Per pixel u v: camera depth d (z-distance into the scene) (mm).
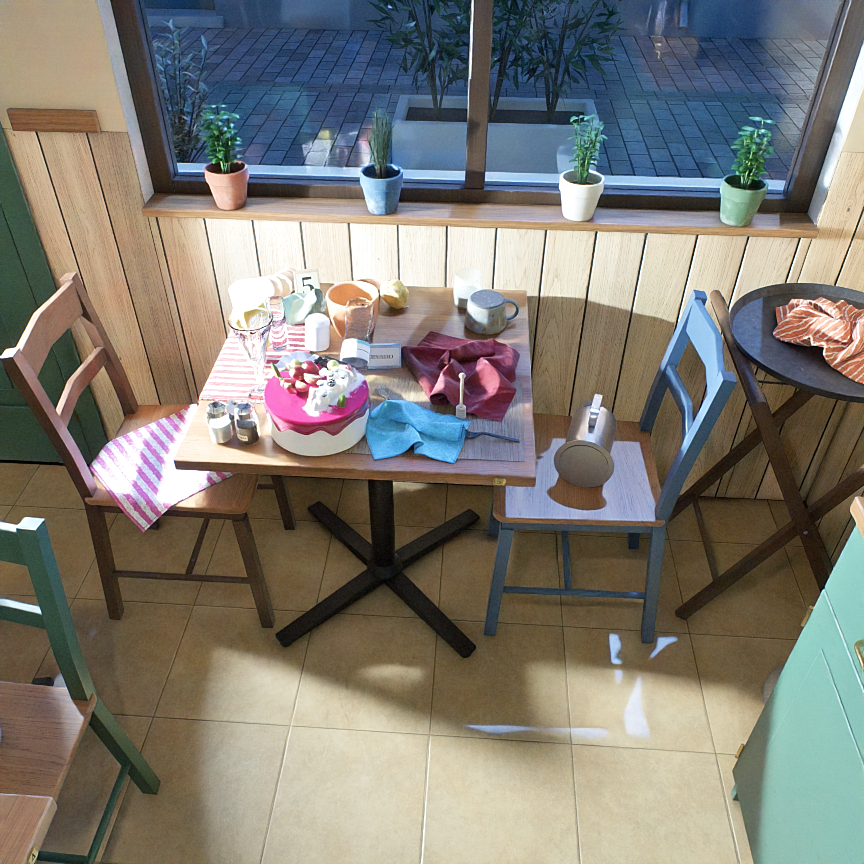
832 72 1760
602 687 1993
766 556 1969
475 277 2067
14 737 1400
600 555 2325
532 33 3697
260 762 1841
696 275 2021
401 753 1859
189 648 2077
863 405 2154
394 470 1515
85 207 2014
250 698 1967
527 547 2348
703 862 1676
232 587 2231
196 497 1858
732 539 2374
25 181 1980
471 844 1703
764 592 2223
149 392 2389
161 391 2383
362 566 2290
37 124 1866
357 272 2081
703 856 1686
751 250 1967
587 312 2112
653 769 1831
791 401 2089
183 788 1794
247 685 1994
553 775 1819
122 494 1858
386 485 1992
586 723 1918
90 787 1795
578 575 2267
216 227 2025
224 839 1709
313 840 1708
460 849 1695
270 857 1681
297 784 1802
